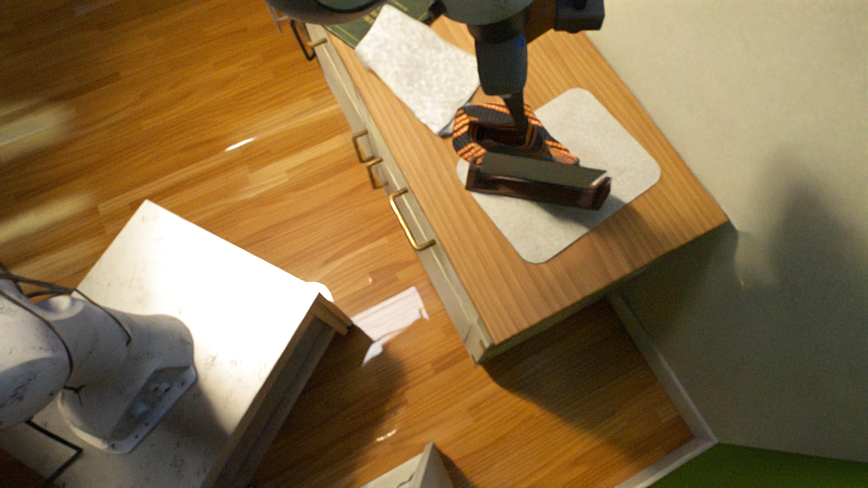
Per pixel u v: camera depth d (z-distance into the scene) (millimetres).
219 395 763
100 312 612
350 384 1097
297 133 1320
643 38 675
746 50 537
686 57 619
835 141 490
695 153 682
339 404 1083
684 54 620
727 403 896
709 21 564
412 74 711
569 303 612
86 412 674
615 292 1100
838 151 492
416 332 1137
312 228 1226
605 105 712
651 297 981
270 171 1281
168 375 735
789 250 606
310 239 1216
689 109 655
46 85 1375
